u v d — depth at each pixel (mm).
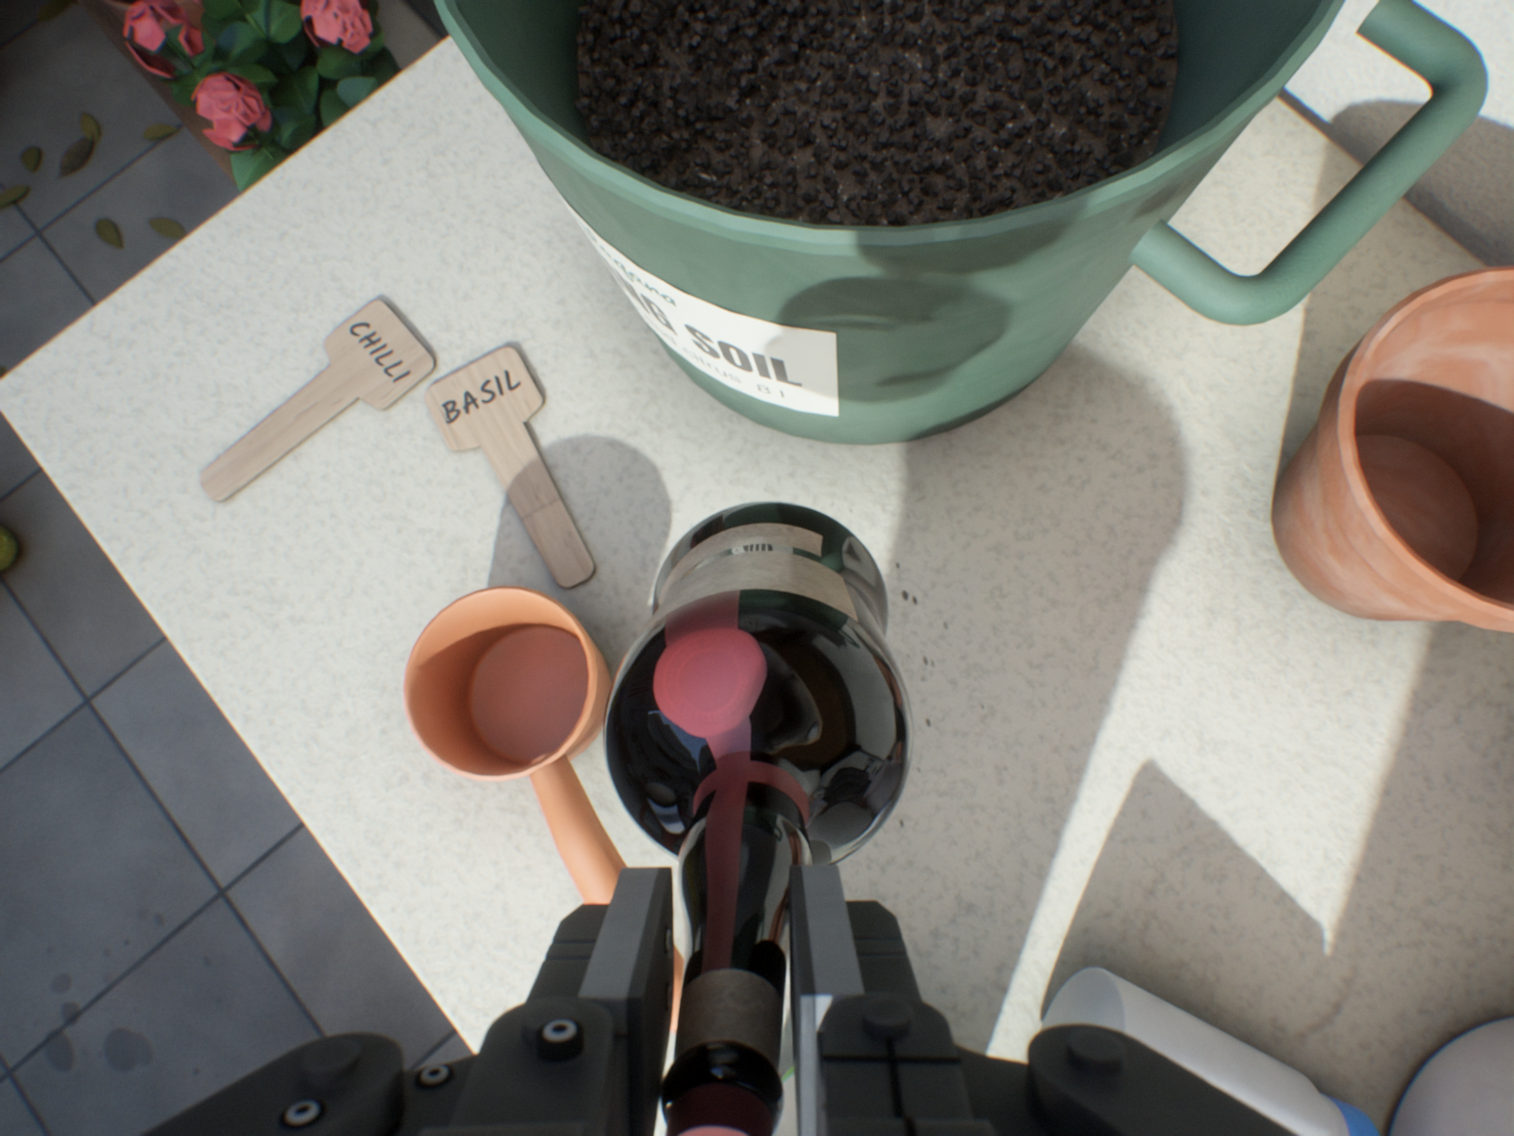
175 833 1286
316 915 1252
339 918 1249
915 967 389
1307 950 381
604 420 447
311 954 1242
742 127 343
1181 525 421
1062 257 266
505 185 477
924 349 314
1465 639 403
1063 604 416
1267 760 398
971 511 428
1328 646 406
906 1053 90
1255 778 396
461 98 489
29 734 1327
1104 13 342
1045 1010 383
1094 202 236
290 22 713
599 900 349
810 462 437
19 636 1358
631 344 455
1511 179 417
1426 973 377
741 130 342
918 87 341
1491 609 307
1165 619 412
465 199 477
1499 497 395
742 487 436
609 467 442
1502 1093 325
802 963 109
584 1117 82
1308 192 450
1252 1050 344
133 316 474
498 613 400
